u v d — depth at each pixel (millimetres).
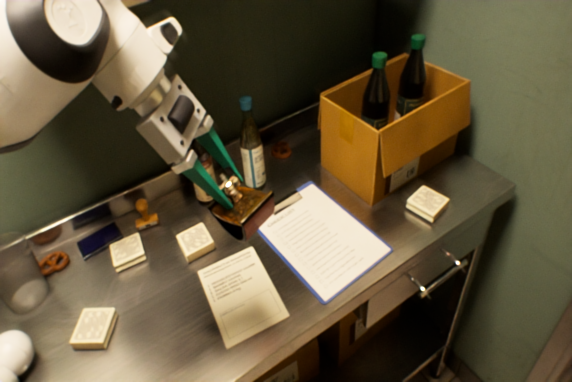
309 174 1176
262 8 1104
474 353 1499
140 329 863
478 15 1031
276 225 1036
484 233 1110
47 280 988
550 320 1159
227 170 610
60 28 355
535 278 1154
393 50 1328
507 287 1254
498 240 1222
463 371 1586
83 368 812
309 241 986
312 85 1328
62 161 1004
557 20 878
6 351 767
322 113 1091
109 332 851
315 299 872
